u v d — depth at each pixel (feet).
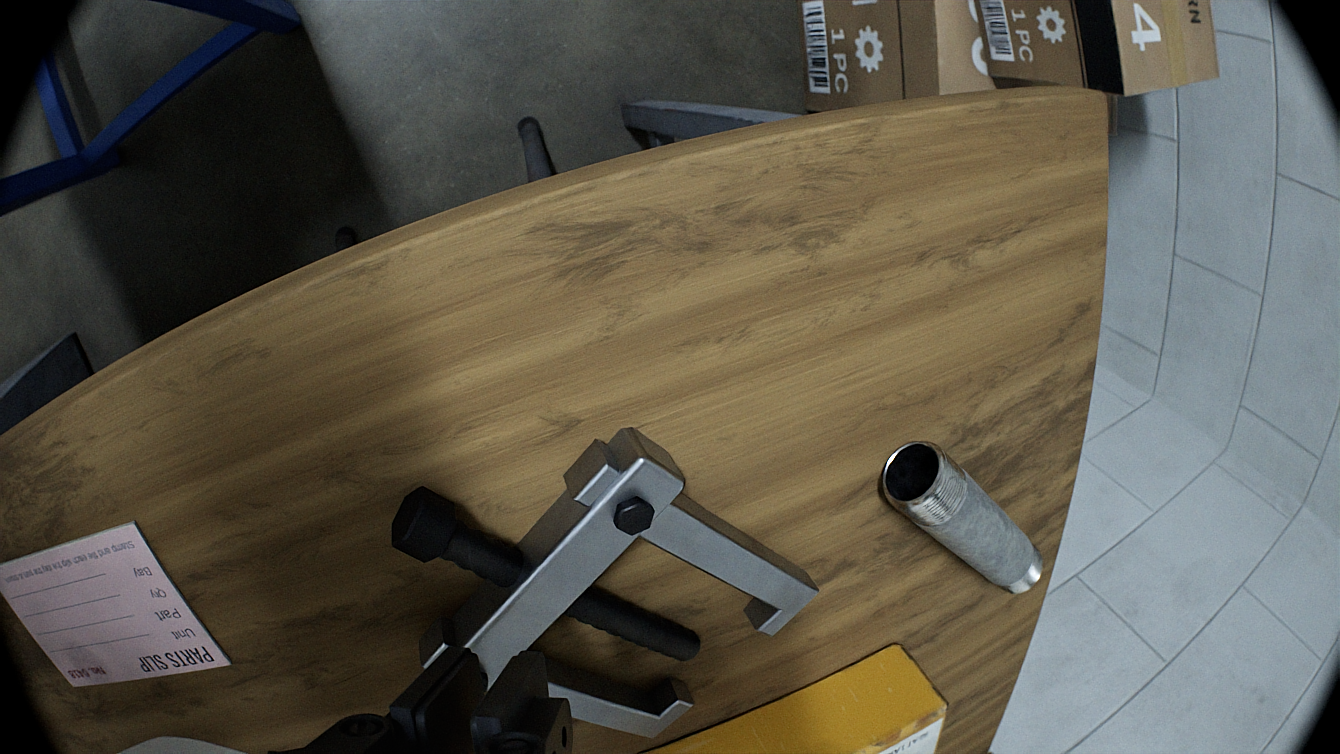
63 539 0.548
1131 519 2.581
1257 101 1.816
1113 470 2.893
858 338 0.814
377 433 0.662
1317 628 1.582
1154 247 2.911
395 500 0.704
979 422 0.969
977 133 0.736
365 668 0.798
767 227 0.706
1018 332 0.914
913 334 0.842
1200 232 2.531
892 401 0.882
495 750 0.344
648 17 2.741
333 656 0.771
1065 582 2.423
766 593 0.879
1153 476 2.758
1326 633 1.531
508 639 0.745
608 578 0.856
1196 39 1.593
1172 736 1.607
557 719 0.418
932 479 0.969
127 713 0.689
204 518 0.624
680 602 0.921
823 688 1.109
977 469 1.021
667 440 0.788
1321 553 1.865
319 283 0.575
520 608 0.728
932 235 0.782
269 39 2.176
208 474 0.606
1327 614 1.598
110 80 1.876
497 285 0.639
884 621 1.128
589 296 0.677
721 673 1.034
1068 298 0.925
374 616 0.764
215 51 1.790
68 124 1.599
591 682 0.899
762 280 0.734
